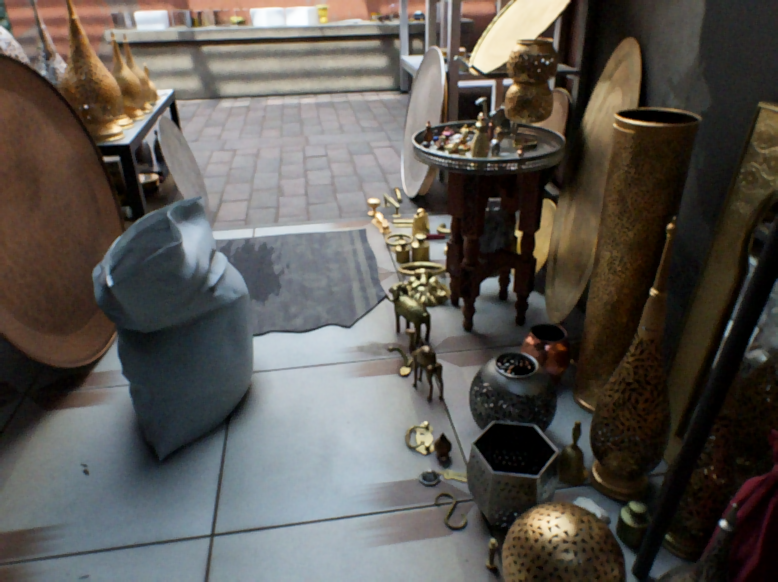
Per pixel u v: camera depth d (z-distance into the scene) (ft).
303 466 3.227
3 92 3.734
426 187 6.901
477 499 2.810
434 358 3.621
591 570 2.154
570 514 2.301
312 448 3.348
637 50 3.566
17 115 3.834
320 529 2.859
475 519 2.895
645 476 3.045
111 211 4.789
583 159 4.164
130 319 2.936
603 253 3.409
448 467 3.202
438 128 4.360
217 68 12.682
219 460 3.277
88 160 4.594
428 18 6.921
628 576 2.610
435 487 3.079
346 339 4.340
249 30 12.353
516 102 3.616
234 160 8.607
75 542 2.816
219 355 3.384
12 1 12.280
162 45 12.321
